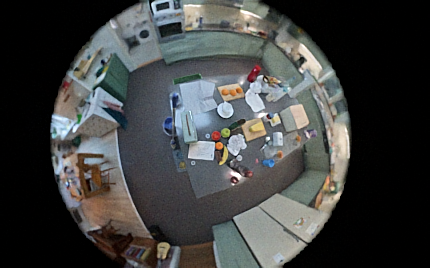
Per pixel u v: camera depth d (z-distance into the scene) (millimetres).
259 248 522
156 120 1675
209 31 1125
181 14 643
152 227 1269
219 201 1497
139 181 1493
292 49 1034
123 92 1585
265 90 782
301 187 1166
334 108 671
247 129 740
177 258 918
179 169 1560
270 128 770
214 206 1479
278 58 1409
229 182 688
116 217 1284
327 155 860
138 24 1282
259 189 1544
